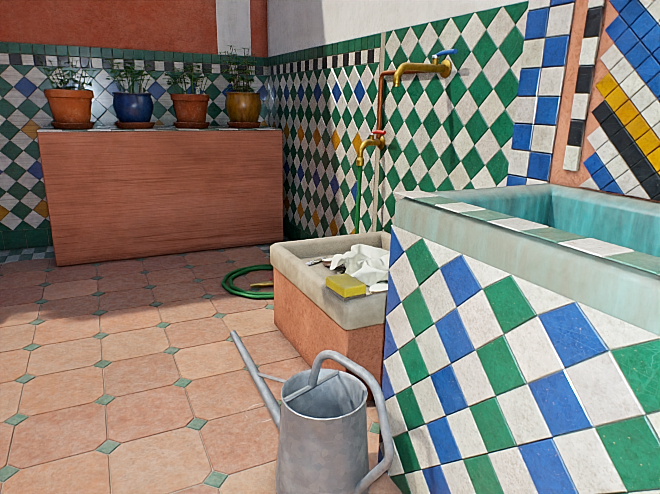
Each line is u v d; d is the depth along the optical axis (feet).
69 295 6.332
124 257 7.740
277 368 4.699
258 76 9.181
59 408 4.033
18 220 8.088
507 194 3.134
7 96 7.583
